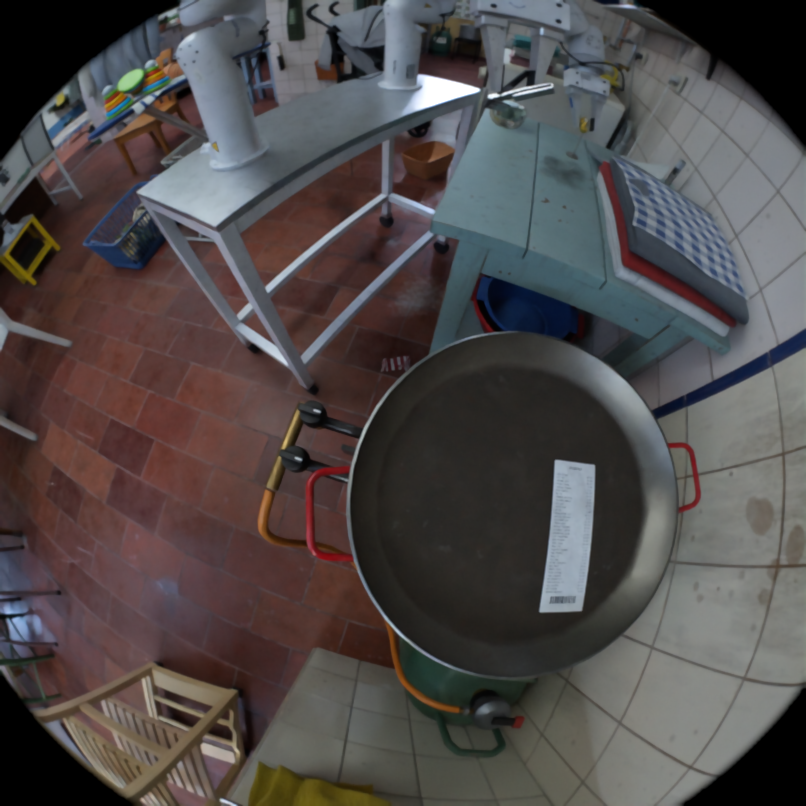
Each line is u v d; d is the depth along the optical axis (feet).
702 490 1.287
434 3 1.090
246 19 0.637
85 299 4.055
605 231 1.388
